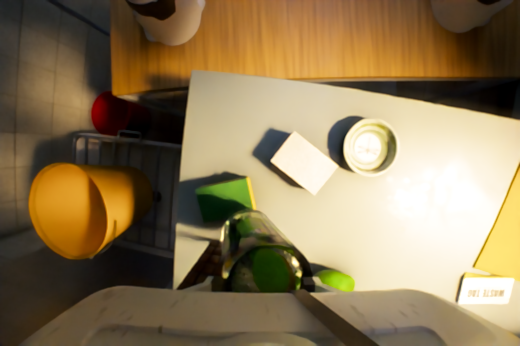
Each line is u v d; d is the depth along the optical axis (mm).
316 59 487
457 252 346
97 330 74
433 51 464
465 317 73
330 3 469
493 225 335
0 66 634
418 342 70
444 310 83
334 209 352
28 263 586
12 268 550
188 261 381
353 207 350
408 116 328
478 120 320
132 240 851
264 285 136
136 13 413
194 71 343
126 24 506
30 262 593
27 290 488
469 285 345
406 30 464
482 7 378
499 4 369
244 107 344
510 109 1060
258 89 340
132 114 1065
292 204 356
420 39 464
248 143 350
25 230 790
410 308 90
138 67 516
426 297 97
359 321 83
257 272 139
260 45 492
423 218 344
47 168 493
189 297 103
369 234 353
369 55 477
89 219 658
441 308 85
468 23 425
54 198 565
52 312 445
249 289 164
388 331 77
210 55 502
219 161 357
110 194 515
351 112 334
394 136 312
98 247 548
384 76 481
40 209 528
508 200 328
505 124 317
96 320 77
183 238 376
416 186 339
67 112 924
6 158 697
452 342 65
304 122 341
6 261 593
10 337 365
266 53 493
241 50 496
